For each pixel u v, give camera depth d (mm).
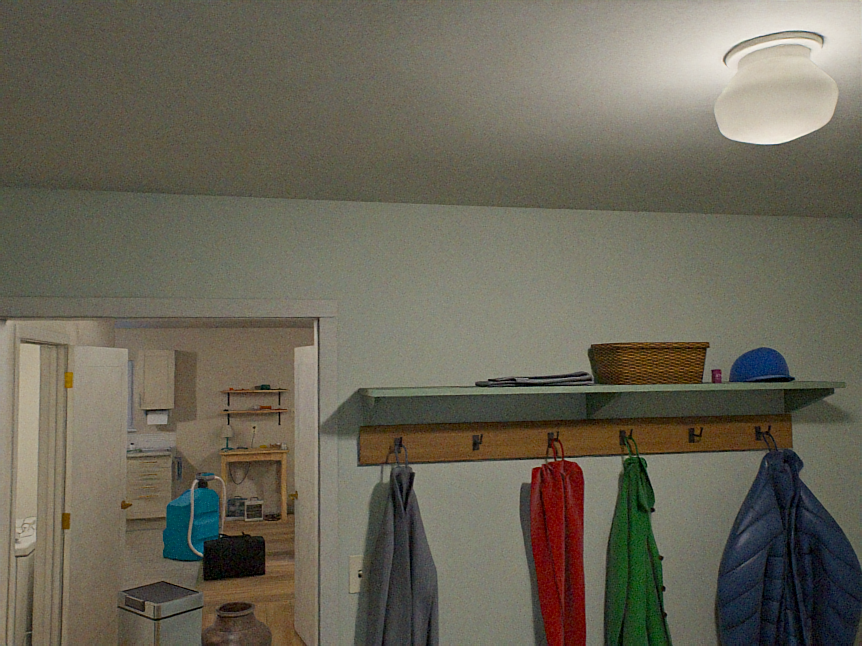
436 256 2531
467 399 2527
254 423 9936
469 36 1258
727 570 2512
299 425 5475
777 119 1271
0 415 2271
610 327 2659
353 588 2404
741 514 2568
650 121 1710
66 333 4495
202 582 6808
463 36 1257
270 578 6894
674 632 2647
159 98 1530
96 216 2299
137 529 9066
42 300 2242
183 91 1492
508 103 1577
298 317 2417
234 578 6917
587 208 2640
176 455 9699
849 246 2896
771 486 2588
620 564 2473
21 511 5777
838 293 2874
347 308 2454
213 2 1136
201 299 2343
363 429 2423
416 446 2459
